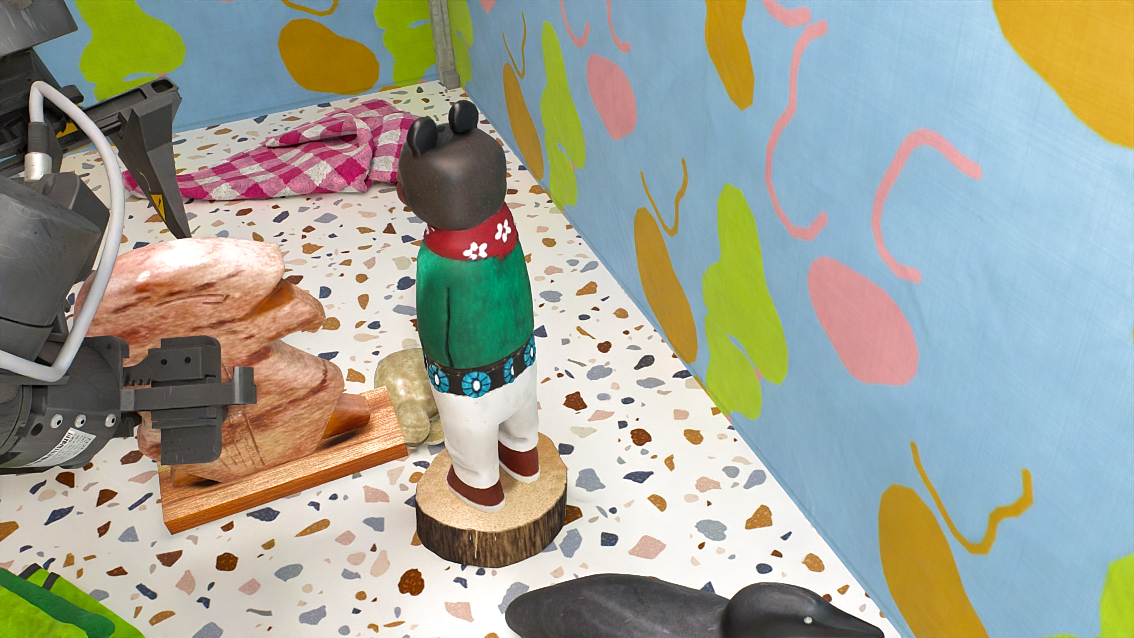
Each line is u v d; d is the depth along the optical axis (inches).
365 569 26.58
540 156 41.53
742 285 27.06
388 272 38.01
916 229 19.37
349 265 38.56
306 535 27.66
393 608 25.52
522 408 25.29
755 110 23.96
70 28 19.55
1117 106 14.34
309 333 35.17
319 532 27.72
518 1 38.88
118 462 30.45
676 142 28.64
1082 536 17.30
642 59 29.35
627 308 35.28
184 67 47.50
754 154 24.57
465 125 21.38
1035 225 16.42
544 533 26.45
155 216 42.49
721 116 25.66
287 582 26.39
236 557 27.18
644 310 34.71
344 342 34.64
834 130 21.09
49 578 26.30
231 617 25.59
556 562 26.40
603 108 33.34
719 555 26.28
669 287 32.00
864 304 21.75
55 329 17.95
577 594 23.34
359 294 36.94
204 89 48.37
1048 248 16.29
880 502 23.29
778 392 26.72
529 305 23.65
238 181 42.80
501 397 24.06
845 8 19.65
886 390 21.82
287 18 48.02
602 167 34.91
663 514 27.52
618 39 30.63
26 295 14.83
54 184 18.33
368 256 39.00
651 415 30.76
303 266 38.69
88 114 22.93
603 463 29.23
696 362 31.53
